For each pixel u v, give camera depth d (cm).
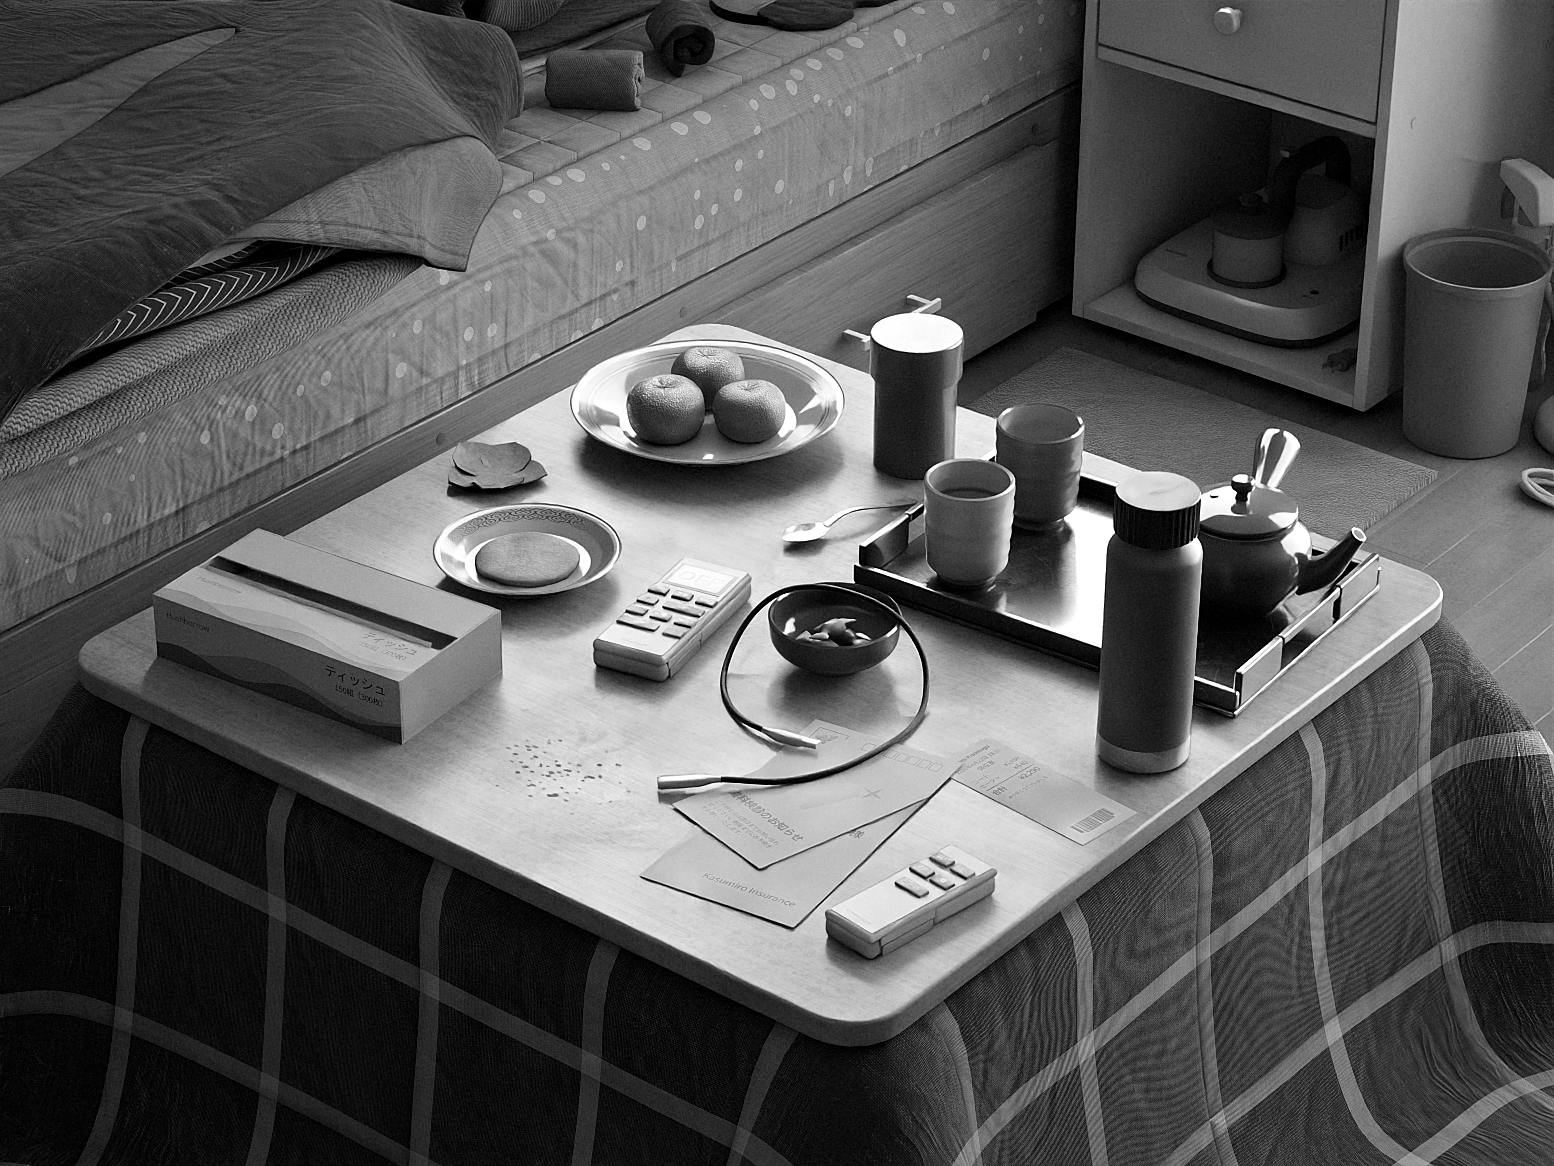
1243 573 285.9
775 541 301.8
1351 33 385.9
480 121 350.5
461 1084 271.1
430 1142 274.7
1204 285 416.3
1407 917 298.2
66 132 324.5
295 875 275.3
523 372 356.5
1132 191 422.1
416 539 301.7
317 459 337.5
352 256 329.8
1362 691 288.7
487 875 263.3
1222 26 392.3
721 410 313.4
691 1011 254.5
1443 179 400.6
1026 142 412.4
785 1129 249.3
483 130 349.7
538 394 359.3
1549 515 388.1
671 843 264.7
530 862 262.5
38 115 327.2
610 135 361.3
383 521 304.2
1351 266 420.5
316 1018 278.9
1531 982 303.4
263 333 319.4
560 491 308.7
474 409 352.5
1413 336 395.3
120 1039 290.2
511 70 359.9
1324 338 412.5
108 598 321.9
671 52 372.0
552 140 360.2
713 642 288.3
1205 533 286.9
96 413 307.3
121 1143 290.0
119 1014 289.9
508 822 266.8
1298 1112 290.0
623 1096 260.8
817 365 322.7
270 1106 284.0
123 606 323.7
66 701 287.3
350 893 271.9
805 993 249.6
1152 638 267.0
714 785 271.1
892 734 277.2
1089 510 305.3
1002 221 410.3
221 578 285.5
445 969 268.2
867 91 385.7
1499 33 400.4
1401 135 390.0
